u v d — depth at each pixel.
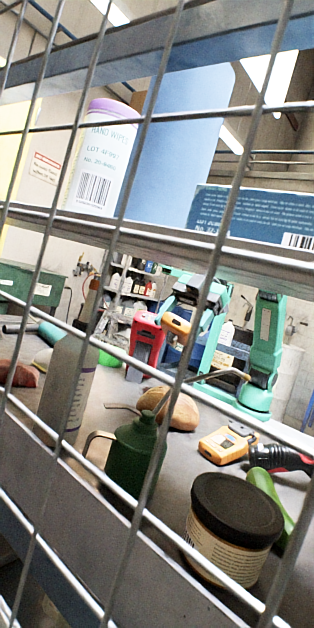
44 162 3.616
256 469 0.583
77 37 3.517
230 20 0.309
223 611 0.256
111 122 0.162
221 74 0.480
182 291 0.741
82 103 0.173
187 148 0.478
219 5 0.319
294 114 7.770
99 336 3.302
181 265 0.544
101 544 0.337
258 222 0.369
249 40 0.311
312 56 7.730
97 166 0.597
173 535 0.117
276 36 0.111
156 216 0.482
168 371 2.754
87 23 3.555
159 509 0.495
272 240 0.358
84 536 0.352
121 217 0.146
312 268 0.099
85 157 0.600
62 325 0.166
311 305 4.331
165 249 0.381
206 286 0.117
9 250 3.586
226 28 0.311
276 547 0.479
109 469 0.510
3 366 0.789
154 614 0.292
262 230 0.365
